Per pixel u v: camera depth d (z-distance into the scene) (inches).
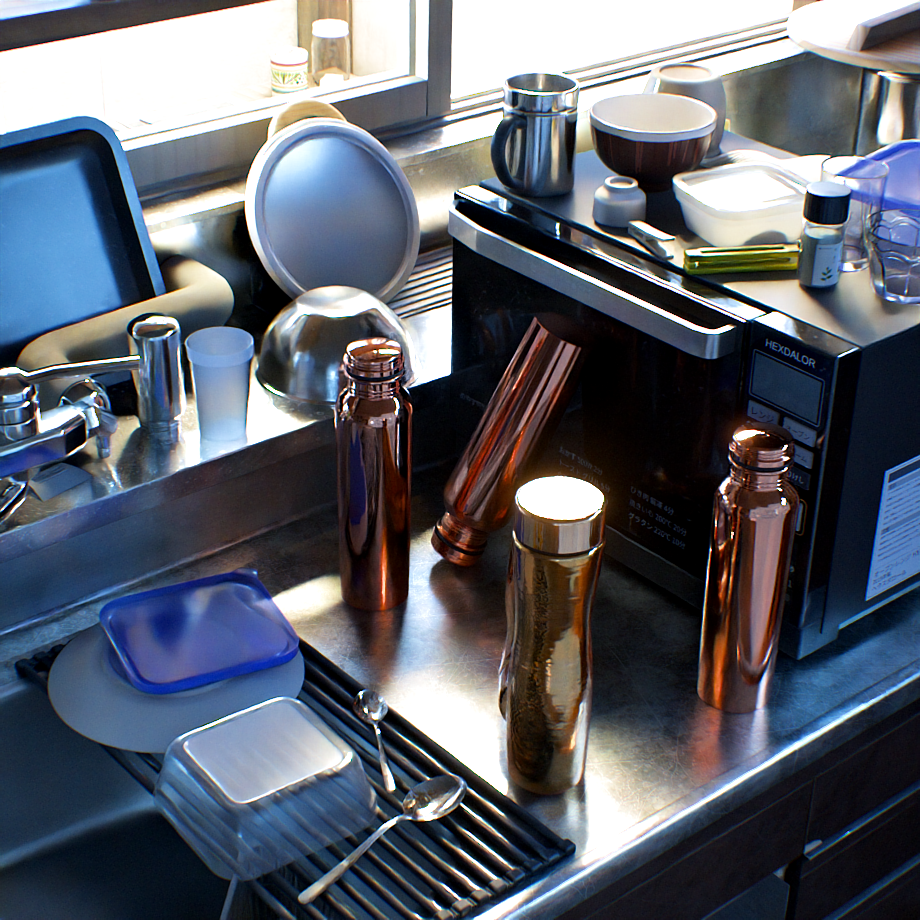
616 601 71.54
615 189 70.68
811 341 62.17
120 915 65.98
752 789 62.40
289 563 73.48
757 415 64.70
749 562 62.07
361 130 84.50
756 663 64.27
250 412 75.11
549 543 55.89
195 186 82.93
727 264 67.30
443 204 90.12
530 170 72.88
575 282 68.11
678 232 70.62
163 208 80.68
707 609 64.22
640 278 67.29
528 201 73.25
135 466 70.96
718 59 102.29
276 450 73.68
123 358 66.06
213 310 77.46
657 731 64.32
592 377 71.15
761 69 101.99
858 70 107.95
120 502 69.45
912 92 98.62
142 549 71.27
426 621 70.05
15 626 68.61
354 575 70.01
